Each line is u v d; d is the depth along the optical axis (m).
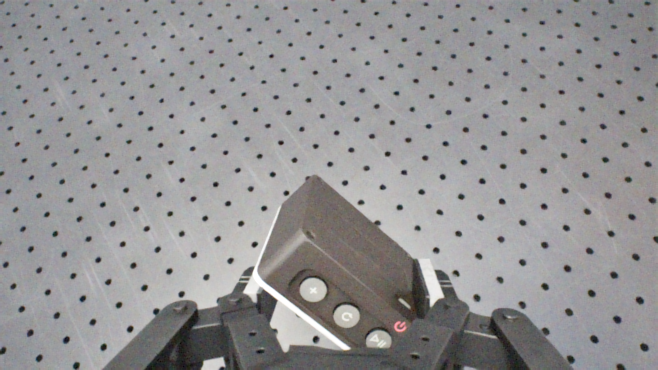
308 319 0.170
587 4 0.455
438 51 0.448
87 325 0.365
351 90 0.438
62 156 0.438
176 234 0.392
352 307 0.169
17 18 0.527
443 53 0.446
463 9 0.468
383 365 0.108
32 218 0.412
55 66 0.489
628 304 0.333
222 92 0.452
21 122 0.461
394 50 0.454
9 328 0.371
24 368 0.356
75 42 0.501
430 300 0.157
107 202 0.412
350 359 0.123
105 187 0.419
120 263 0.385
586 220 0.362
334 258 0.163
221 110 0.443
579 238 0.357
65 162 0.435
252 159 0.416
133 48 0.489
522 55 0.436
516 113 0.410
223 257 0.379
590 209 0.366
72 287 0.380
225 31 0.487
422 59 0.446
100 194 0.416
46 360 0.357
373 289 0.168
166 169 0.420
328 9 0.486
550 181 0.379
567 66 0.426
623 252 0.349
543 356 0.122
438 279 0.178
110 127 0.447
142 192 0.413
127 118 0.450
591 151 0.387
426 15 0.469
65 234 0.402
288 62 0.460
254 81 0.454
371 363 0.121
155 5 0.514
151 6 0.514
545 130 0.400
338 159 0.407
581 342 0.325
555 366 0.118
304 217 0.172
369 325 0.173
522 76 0.426
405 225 0.375
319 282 0.165
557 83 0.419
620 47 0.429
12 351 0.362
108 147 0.437
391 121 0.422
